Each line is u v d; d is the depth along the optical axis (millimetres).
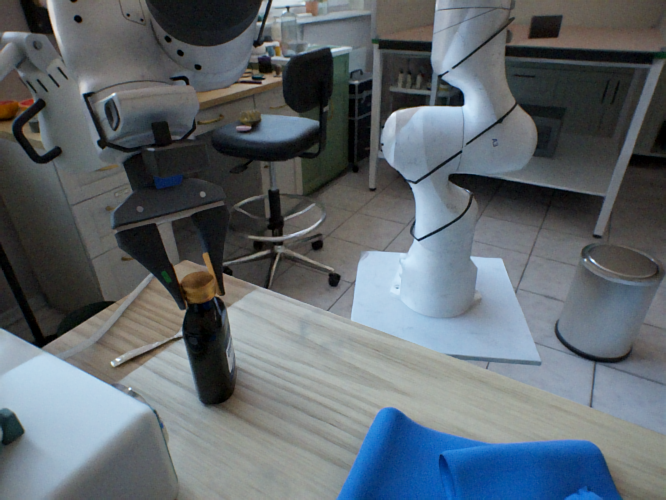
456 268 833
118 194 1551
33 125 1379
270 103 2155
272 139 1609
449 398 472
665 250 2259
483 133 698
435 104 3598
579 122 3290
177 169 350
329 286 2011
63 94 675
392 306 904
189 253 2266
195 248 2309
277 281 2048
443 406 464
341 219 2580
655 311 1846
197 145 355
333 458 414
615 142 3015
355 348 538
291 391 482
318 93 1587
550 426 442
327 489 389
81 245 1508
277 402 469
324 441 429
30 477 277
